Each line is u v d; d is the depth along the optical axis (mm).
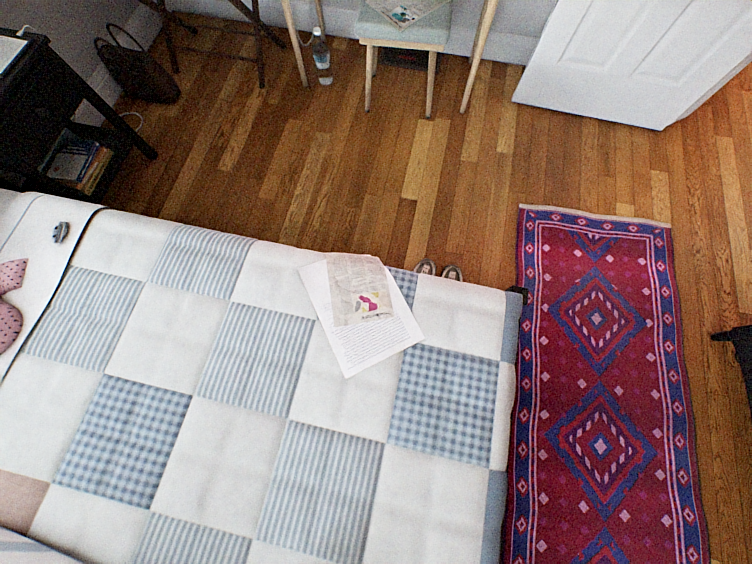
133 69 1494
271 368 744
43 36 1038
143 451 691
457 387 731
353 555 630
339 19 1755
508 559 1059
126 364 747
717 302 1343
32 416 716
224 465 685
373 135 1622
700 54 1275
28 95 1041
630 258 1401
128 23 1688
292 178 1542
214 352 756
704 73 1329
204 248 845
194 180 1540
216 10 1860
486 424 706
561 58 1425
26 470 680
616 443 1171
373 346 757
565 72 1469
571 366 1257
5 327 750
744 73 1748
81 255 836
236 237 865
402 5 1268
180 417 713
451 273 1366
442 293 801
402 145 1602
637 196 1506
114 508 658
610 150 1589
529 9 1532
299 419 713
